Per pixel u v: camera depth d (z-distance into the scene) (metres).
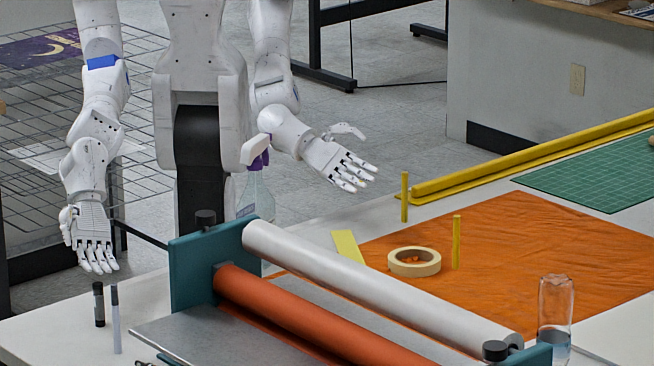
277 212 6.186
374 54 8.105
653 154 4.006
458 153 6.747
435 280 3.347
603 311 3.194
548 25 6.337
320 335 2.784
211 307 3.000
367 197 6.309
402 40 8.326
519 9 6.435
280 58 3.662
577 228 3.586
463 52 6.740
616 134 4.139
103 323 3.177
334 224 3.641
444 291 3.296
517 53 6.504
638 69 6.046
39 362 3.046
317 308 2.826
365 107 7.334
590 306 3.216
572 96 6.334
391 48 8.196
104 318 3.176
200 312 2.981
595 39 6.171
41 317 3.226
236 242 3.034
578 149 4.042
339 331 2.757
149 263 5.765
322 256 2.850
